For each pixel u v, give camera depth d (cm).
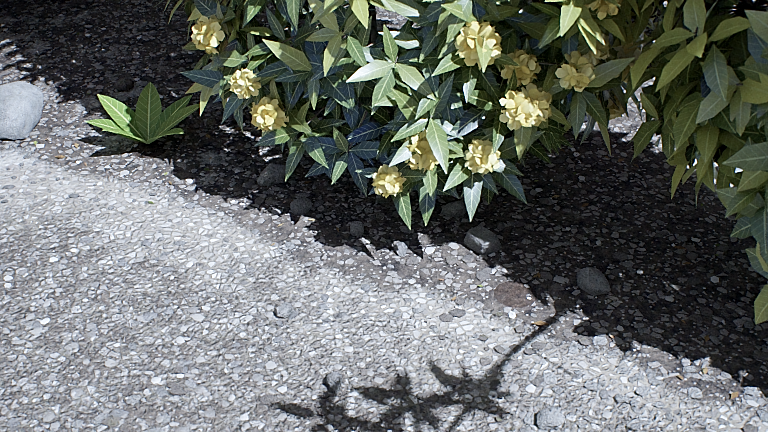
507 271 256.1
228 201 279.4
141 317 240.4
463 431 213.2
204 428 213.2
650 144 305.4
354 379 225.1
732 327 240.2
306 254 260.8
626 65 238.3
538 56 236.4
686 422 216.2
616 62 238.4
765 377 227.1
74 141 303.4
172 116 299.4
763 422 216.3
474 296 248.2
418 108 228.7
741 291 250.9
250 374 226.0
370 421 215.2
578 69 230.0
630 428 214.3
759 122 202.5
